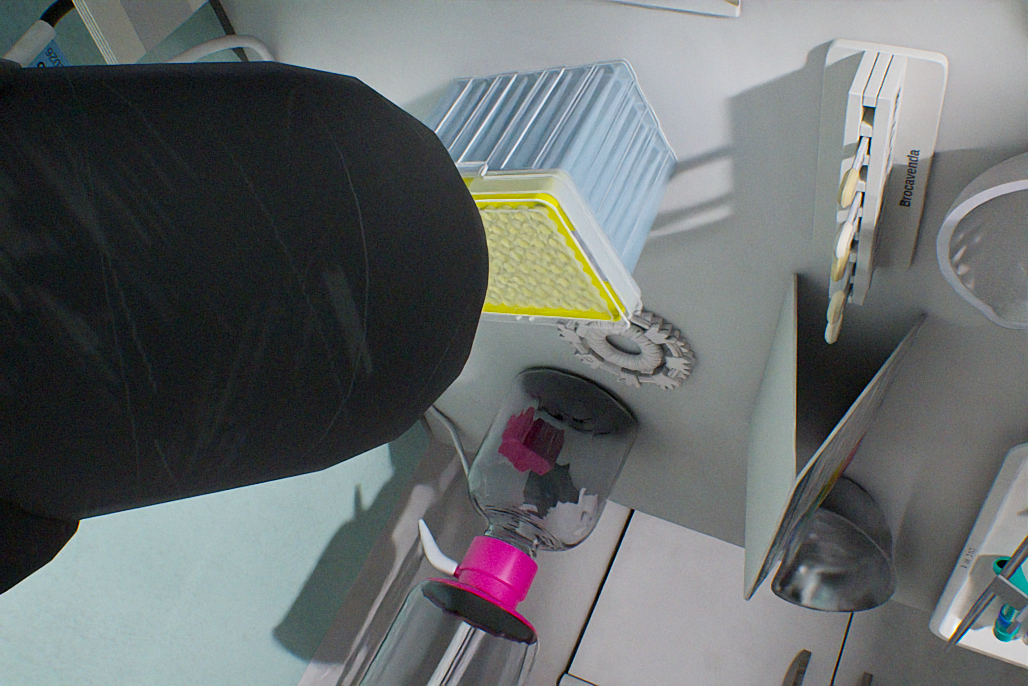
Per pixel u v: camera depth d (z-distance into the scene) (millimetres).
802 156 482
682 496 866
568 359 749
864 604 800
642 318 649
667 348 677
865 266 480
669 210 556
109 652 649
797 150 480
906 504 714
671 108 492
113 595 638
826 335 485
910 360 576
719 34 443
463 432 960
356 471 887
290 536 815
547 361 766
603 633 1835
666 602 1849
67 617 605
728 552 1883
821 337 594
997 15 380
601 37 474
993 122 420
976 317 523
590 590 1850
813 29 421
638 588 1871
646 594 1863
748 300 594
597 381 759
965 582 762
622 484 900
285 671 869
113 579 634
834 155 466
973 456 629
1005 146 428
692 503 869
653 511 921
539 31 487
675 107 490
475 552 724
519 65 512
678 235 571
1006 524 671
